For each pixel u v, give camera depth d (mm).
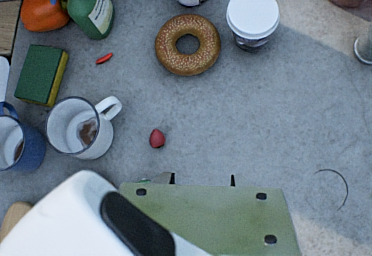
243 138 618
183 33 642
